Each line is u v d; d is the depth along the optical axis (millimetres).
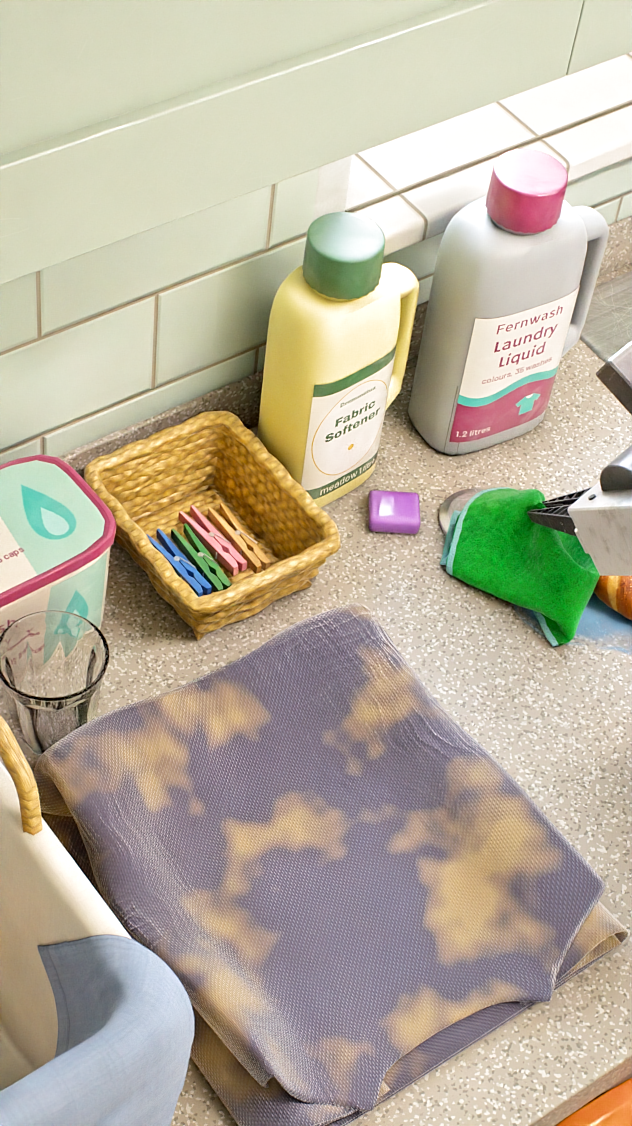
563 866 1270
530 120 1573
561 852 1273
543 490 1561
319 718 1340
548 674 1435
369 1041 1210
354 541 1504
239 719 1334
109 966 996
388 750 1326
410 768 1321
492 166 1528
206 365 1486
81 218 844
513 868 1275
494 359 1492
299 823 1305
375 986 1238
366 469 1527
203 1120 1178
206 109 845
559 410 1625
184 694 1321
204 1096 1188
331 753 1332
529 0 929
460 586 1484
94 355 1395
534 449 1591
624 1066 1244
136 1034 967
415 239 1484
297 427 1440
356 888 1276
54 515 1346
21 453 1423
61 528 1339
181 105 835
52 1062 958
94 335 1380
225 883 1262
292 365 1400
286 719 1340
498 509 1476
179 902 1235
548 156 1422
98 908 1016
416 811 1311
